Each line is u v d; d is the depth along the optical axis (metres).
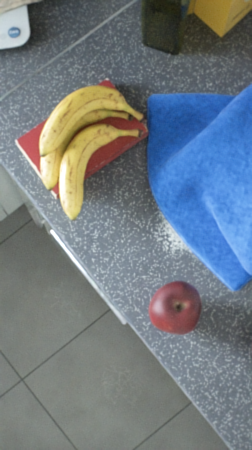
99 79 1.241
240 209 1.162
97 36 1.256
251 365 1.152
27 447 2.003
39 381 2.038
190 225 1.185
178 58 1.248
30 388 2.034
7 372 2.042
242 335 1.161
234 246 1.158
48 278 2.092
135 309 1.168
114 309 1.276
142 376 2.042
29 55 1.248
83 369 2.045
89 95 1.137
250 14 1.265
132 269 1.180
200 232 1.183
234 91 1.238
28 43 1.253
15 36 1.231
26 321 2.069
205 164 1.165
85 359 2.050
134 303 1.170
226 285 1.173
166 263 1.182
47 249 2.108
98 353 2.053
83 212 1.197
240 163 1.159
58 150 1.154
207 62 1.247
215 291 1.174
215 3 1.178
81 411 2.023
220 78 1.242
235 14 1.214
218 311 1.168
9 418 2.018
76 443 2.006
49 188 1.156
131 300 1.170
